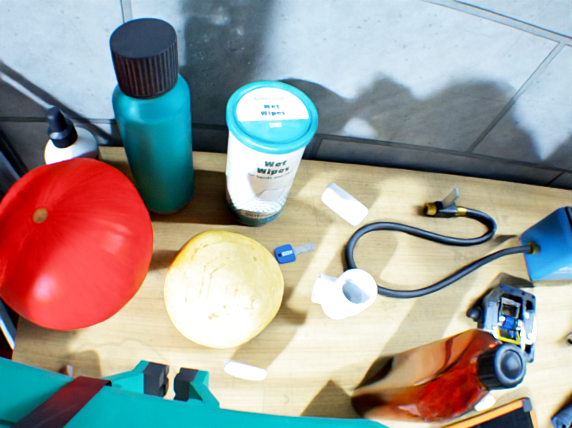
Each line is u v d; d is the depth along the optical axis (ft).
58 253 0.851
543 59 1.179
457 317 1.488
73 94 1.339
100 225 0.911
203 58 1.235
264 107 1.123
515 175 1.905
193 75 1.303
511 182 1.900
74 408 0.339
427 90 1.371
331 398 1.271
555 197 1.919
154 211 1.464
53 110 1.057
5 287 0.850
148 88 0.921
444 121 1.530
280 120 1.109
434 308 1.492
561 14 1.007
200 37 1.154
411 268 1.560
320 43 1.188
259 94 1.145
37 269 0.834
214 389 1.226
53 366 1.153
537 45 1.126
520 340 1.417
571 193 1.965
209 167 1.626
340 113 1.501
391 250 1.584
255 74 1.311
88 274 0.878
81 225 0.889
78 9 1.007
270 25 1.122
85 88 1.318
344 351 1.359
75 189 0.929
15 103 1.345
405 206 1.699
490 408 1.320
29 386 0.393
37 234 0.855
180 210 1.497
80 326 0.943
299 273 1.474
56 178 0.940
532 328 1.441
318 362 1.326
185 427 0.385
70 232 0.873
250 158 1.135
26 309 0.857
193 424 0.394
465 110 1.462
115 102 0.997
